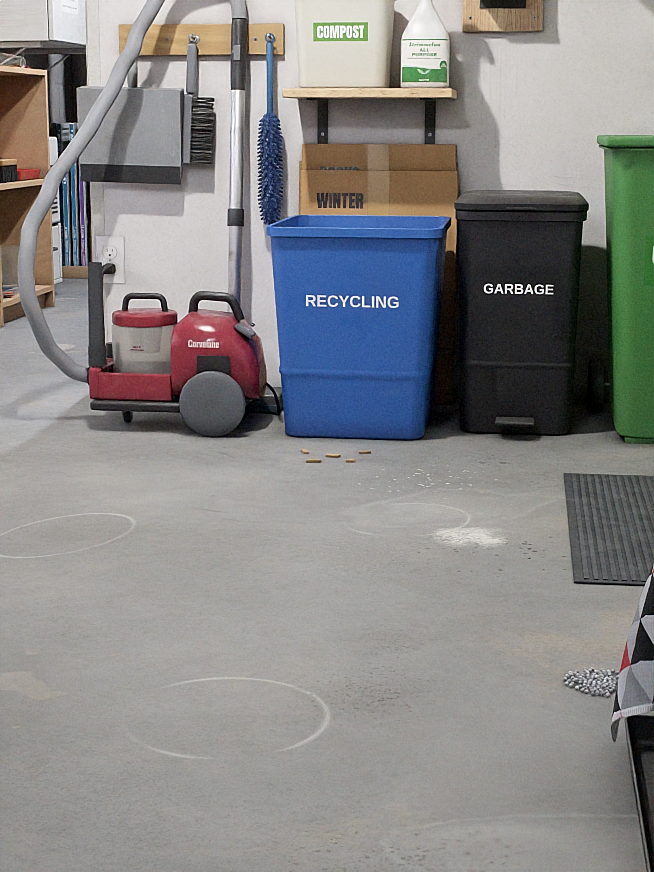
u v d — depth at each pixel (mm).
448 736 1607
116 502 2588
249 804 1446
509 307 3094
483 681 1765
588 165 3406
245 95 3476
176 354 3123
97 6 3479
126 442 3070
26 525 2439
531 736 1608
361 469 2838
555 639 1909
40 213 3169
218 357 3106
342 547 2319
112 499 2608
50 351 3209
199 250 3566
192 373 3121
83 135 3246
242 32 3396
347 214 3459
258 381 3160
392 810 1434
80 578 2158
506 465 2874
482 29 3357
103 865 1326
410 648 1875
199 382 3095
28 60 6134
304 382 3087
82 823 1405
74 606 2034
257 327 3586
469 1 3348
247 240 3546
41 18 5109
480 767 1530
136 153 3471
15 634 1922
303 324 3055
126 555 2273
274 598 2070
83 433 3157
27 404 3477
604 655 1852
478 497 2629
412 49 3218
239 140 3414
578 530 2400
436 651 1865
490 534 2394
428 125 3430
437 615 2001
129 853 1348
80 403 3491
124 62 3296
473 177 3446
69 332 4659
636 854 1348
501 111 3407
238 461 2902
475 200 3051
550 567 2217
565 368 3106
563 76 3373
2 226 5249
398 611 2017
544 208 3029
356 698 1712
